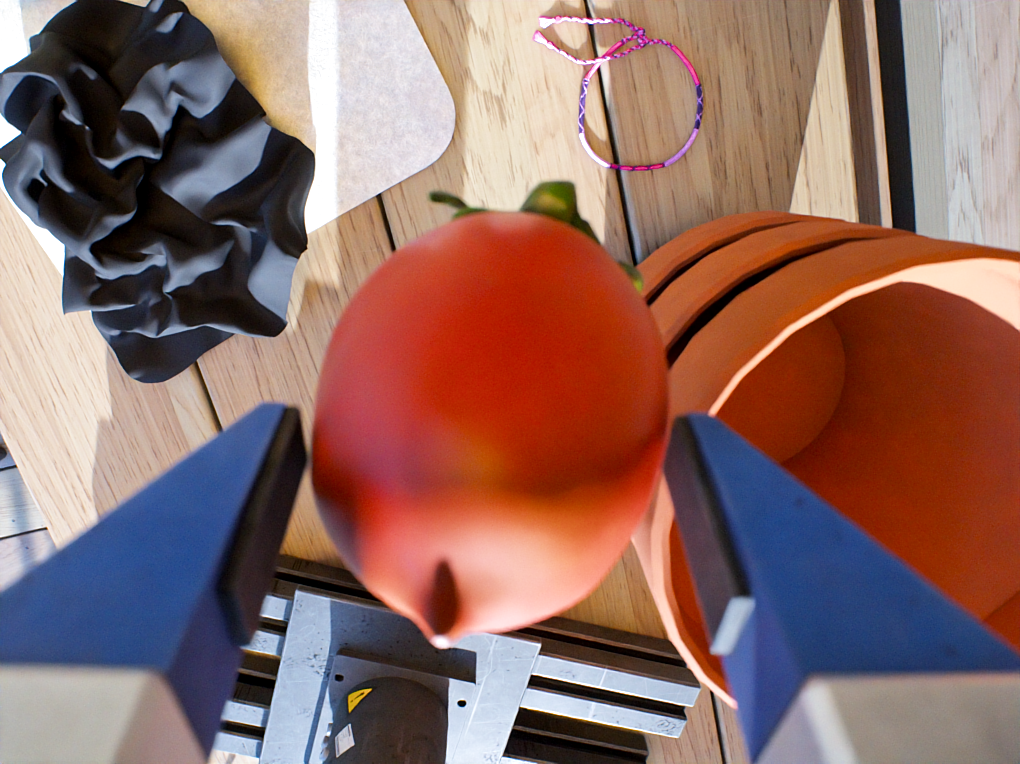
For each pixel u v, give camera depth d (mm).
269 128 309
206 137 327
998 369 205
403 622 366
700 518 87
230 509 79
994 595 207
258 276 329
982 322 195
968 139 325
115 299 341
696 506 88
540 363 82
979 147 319
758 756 72
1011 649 67
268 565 84
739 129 342
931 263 146
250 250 348
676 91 336
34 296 356
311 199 343
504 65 331
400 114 333
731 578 76
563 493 81
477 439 78
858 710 58
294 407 97
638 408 90
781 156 347
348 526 87
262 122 306
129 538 74
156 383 371
